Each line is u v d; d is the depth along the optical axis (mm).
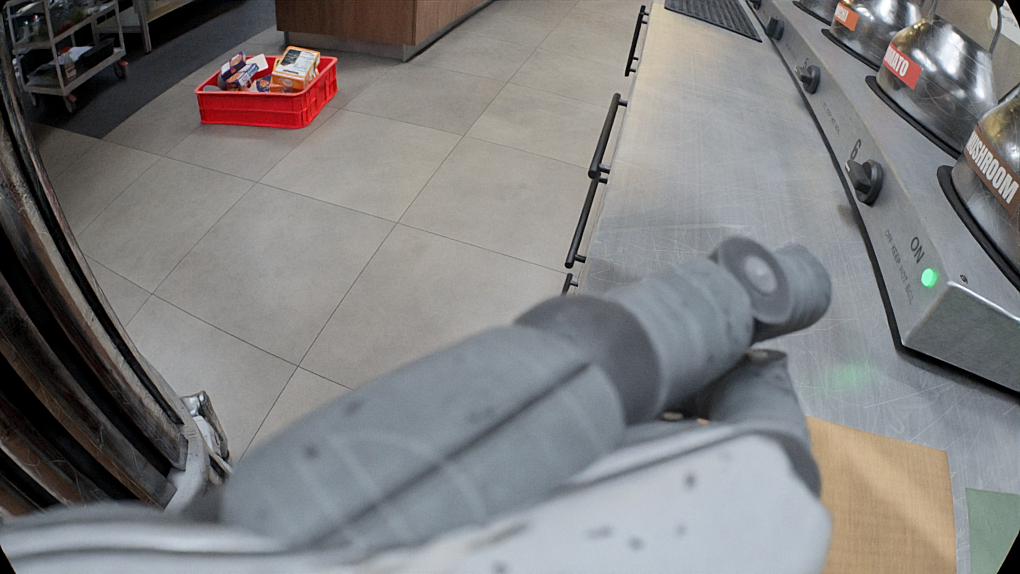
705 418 87
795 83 563
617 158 346
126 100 2149
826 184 377
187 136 1902
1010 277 216
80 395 218
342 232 1573
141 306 1258
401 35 2429
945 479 180
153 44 2765
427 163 1879
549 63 2708
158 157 1780
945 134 360
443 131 2052
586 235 1693
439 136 2022
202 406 837
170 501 306
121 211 1529
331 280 1430
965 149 272
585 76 2639
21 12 1880
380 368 1251
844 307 270
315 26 2508
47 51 2378
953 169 293
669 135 382
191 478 324
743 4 913
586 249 1644
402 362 1272
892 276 269
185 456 333
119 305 1244
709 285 58
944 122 355
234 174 1732
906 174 285
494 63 2618
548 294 1490
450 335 1349
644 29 3522
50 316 199
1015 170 205
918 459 190
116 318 287
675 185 332
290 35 2611
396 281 1457
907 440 203
